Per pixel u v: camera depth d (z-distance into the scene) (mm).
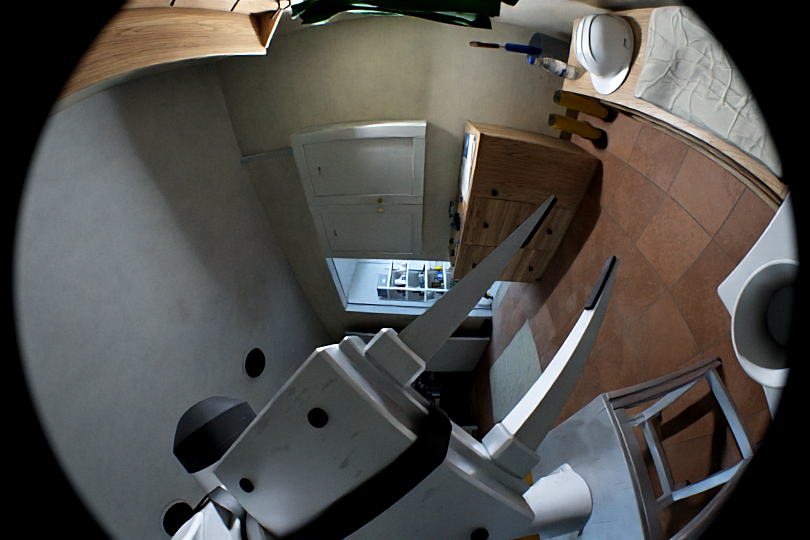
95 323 414
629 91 320
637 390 300
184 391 924
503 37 766
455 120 1216
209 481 97
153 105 526
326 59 928
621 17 195
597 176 967
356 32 809
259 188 1634
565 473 320
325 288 2658
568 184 1053
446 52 891
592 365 997
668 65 149
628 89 320
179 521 449
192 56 282
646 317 664
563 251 1392
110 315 504
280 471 52
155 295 794
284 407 57
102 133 308
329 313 3107
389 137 1158
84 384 295
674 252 518
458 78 1007
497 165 1048
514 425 67
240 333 1562
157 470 531
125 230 578
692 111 155
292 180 1591
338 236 1758
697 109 140
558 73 531
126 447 407
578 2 267
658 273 607
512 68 903
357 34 819
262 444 54
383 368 70
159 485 493
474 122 1187
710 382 249
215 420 129
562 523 222
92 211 374
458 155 1400
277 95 1074
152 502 386
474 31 769
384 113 1211
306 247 2154
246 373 1559
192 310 1076
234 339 1483
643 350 654
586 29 281
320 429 55
